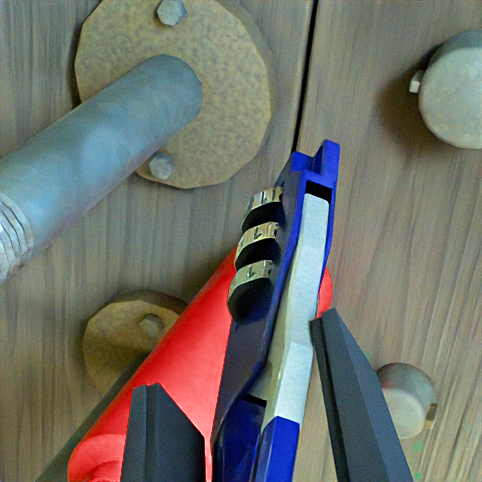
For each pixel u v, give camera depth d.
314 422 0.503
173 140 0.441
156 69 0.405
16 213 0.306
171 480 0.138
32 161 0.325
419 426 0.451
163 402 0.146
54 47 0.456
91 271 0.513
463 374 0.455
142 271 0.500
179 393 0.350
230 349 0.166
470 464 0.478
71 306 0.530
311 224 0.155
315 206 0.158
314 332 0.139
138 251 0.494
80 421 0.570
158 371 0.363
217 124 0.428
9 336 0.559
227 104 0.422
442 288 0.438
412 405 0.447
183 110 0.407
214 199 0.462
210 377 0.362
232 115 0.423
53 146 0.336
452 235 0.424
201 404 0.350
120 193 0.481
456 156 0.406
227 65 0.413
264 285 0.158
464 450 0.476
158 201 0.475
